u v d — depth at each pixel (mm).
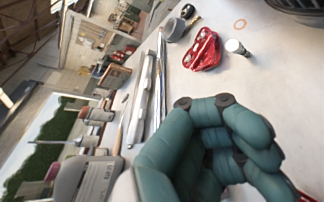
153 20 4225
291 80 176
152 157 50
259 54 226
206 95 280
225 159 71
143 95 475
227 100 69
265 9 254
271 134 50
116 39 4132
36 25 5039
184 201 53
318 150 134
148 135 390
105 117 710
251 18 272
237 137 65
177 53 463
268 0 182
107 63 5296
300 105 159
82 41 4197
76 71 5876
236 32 288
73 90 5374
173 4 3230
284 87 179
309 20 155
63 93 5162
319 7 124
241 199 165
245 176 66
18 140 3847
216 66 292
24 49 5275
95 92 1114
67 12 3335
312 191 127
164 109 366
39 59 5370
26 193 6089
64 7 4013
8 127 3896
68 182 343
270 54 212
